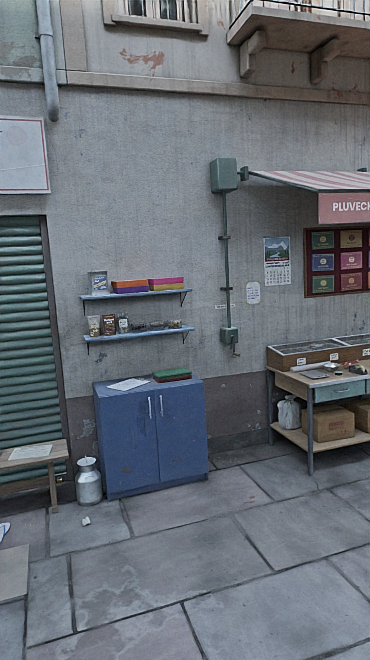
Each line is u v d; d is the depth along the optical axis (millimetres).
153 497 3398
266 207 3932
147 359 3771
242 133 3769
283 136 3892
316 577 2454
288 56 3806
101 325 3607
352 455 3906
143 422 3343
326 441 3693
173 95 3542
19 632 2198
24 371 3518
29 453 3267
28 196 3304
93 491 3320
